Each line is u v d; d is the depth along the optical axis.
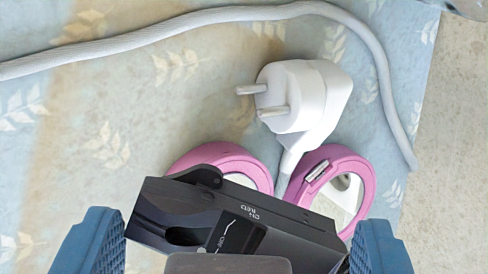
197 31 0.292
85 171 0.290
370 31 0.347
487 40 0.515
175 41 0.287
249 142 0.341
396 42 0.373
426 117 0.589
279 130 0.313
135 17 0.271
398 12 0.363
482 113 0.535
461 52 0.539
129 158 0.301
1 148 0.262
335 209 0.375
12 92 0.255
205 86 0.308
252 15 0.297
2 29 0.242
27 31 0.247
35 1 0.244
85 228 0.210
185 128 0.312
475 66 0.530
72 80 0.267
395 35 0.370
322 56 0.344
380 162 0.415
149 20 0.275
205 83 0.307
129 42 0.267
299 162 0.363
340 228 0.386
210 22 0.286
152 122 0.299
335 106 0.322
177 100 0.302
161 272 0.345
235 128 0.331
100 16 0.262
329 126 0.331
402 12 0.365
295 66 0.308
